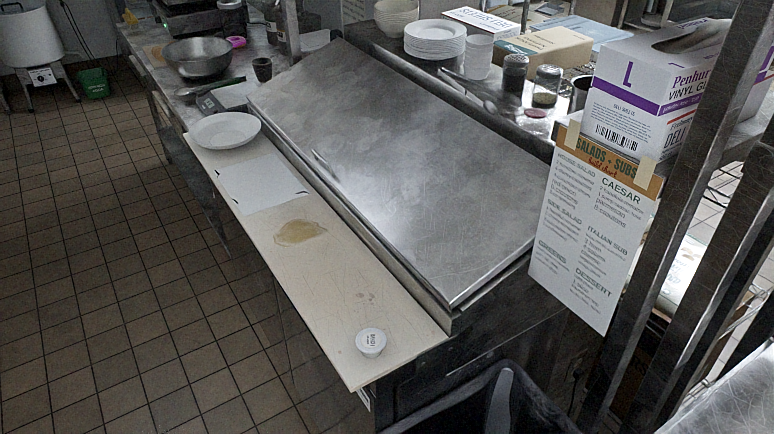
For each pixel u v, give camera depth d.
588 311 0.992
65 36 4.311
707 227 2.877
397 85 1.585
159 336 2.317
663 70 0.719
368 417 1.146
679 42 0.819
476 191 1.217
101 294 2.521
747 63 0.625
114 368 2.188
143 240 2.831
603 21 5.242
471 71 1.486
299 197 1.485
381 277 1.230
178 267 2.662
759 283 2.542
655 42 0.797
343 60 1.773
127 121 3.905
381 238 1.226
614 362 0.986
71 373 2.172
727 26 0.841
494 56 1.748
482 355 1.218
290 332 1.595
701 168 0.715
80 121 3.908
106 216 3.000
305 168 1.532
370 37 1.785
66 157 3.509
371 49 1.775
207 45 2.429
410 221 1.218
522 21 3.850
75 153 3.549
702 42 0.800
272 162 1.633
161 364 2.200
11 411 2.042
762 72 0.824
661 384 0.906
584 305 0.995
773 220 1.065
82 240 2.836
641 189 0.800
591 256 0.936
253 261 1.732
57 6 4.181
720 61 0.649
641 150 0.788
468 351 1.169
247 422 1.989
